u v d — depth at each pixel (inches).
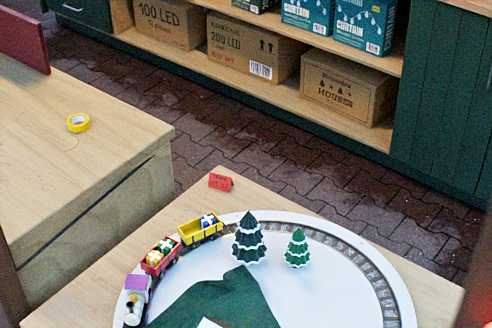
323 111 119.19
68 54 145.51
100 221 63.36
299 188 110.50
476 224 103.51
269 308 53.08
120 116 68.26
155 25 138.04
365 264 57.14
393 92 116.53
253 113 127.09
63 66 141.47
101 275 56.94
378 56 105.36
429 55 94.50
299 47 127.17
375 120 115.28
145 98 131.42
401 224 103.78
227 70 130.14
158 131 66.19
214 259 57.42
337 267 56.57
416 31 93.78
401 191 109.74
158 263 54.76
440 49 92.77
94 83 135.98
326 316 52.59
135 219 67.84
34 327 52.60
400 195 108.99
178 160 116.37
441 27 90.77
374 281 55.65
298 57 128.45
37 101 70.66
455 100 95.64
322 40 109.64
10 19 73.35
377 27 102.52
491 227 16.88
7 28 74.89
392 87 115.27
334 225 60.46
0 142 65.14
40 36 71.44
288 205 63.56
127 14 141.99
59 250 60.16
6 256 51.16
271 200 64.12
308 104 120.91
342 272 56.13
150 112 127.73
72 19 149.36
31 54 74.36
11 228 55.80
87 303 54.57
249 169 114.33
